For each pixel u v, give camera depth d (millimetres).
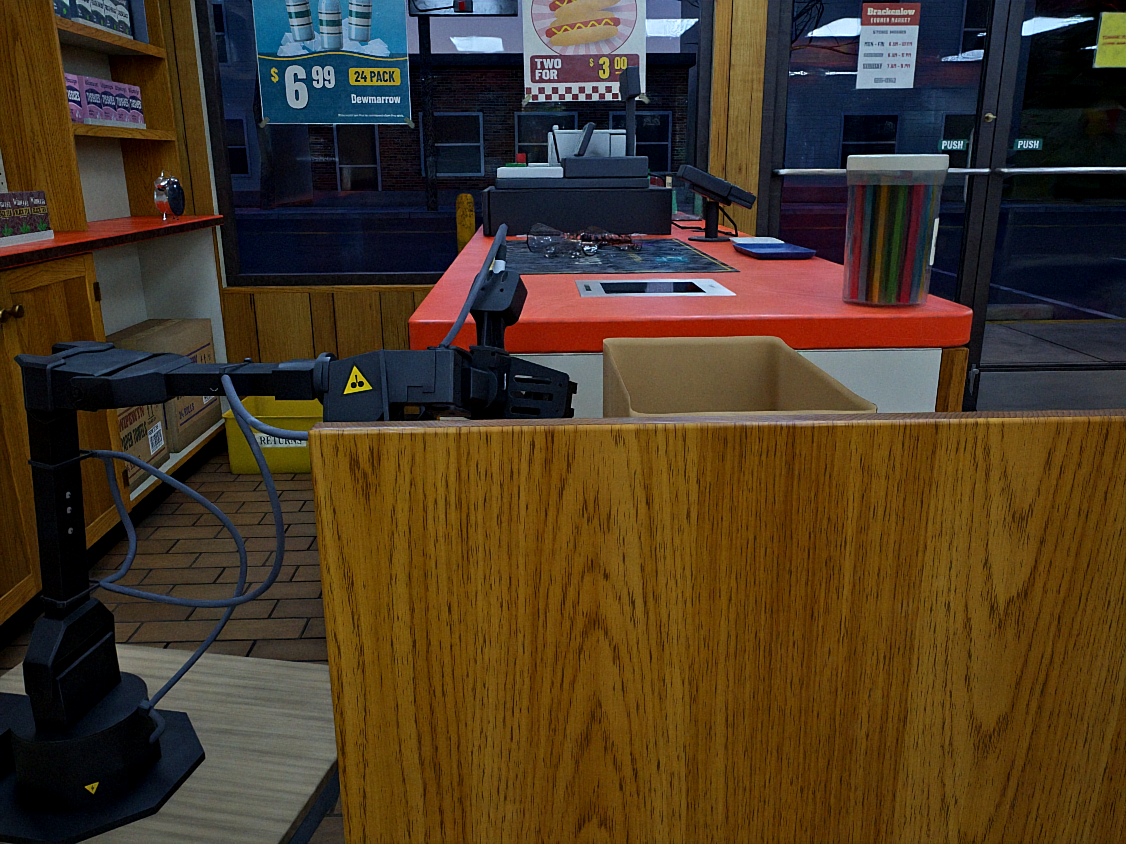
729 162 3425
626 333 988
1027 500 571
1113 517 577
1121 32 3409
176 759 928
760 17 3284
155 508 2928
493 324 831
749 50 3314
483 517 560
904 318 995
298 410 3552
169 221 3035
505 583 574
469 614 579
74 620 855
